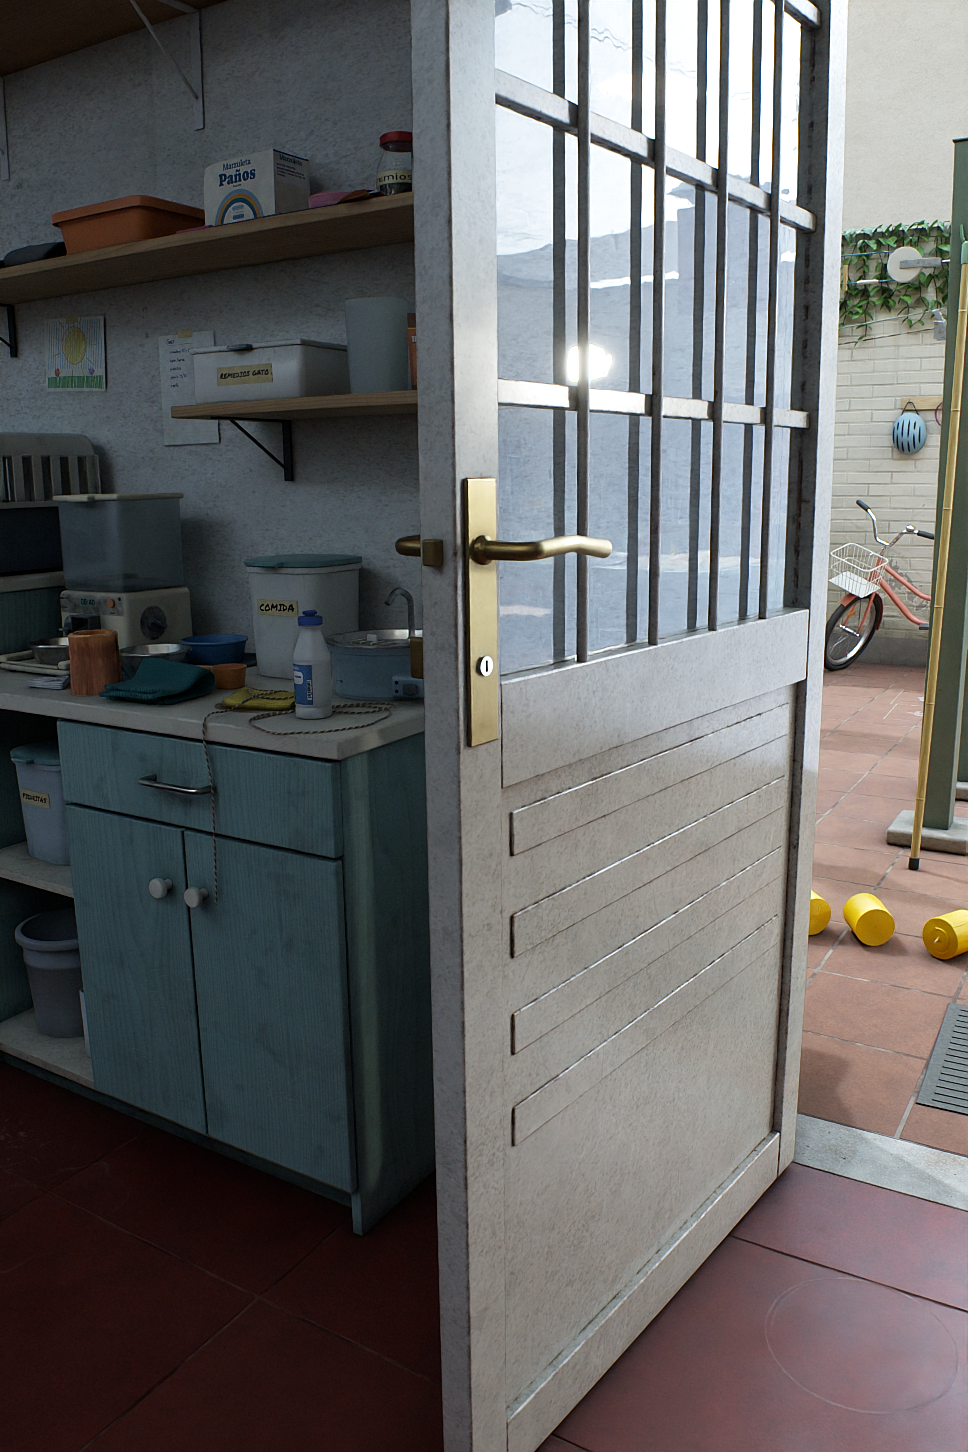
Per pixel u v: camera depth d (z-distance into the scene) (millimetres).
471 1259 1079
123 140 2128
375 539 1992
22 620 2078
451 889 999
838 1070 2075
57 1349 1399
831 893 2967
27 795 1993
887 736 4748
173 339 2147
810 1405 1304
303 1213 1681
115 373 2252
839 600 6653
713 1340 1414
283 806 1517
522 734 1039
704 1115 1509
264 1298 1499
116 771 1685
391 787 1578
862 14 8817
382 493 1966
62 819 1967
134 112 2100
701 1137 1511
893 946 2623
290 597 1854
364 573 2019
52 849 1987
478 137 888
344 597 1904
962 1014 2269
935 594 3070
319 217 1670
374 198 1615
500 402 972
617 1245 1354
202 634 2259
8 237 2347
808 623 1549
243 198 1842
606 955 1240
